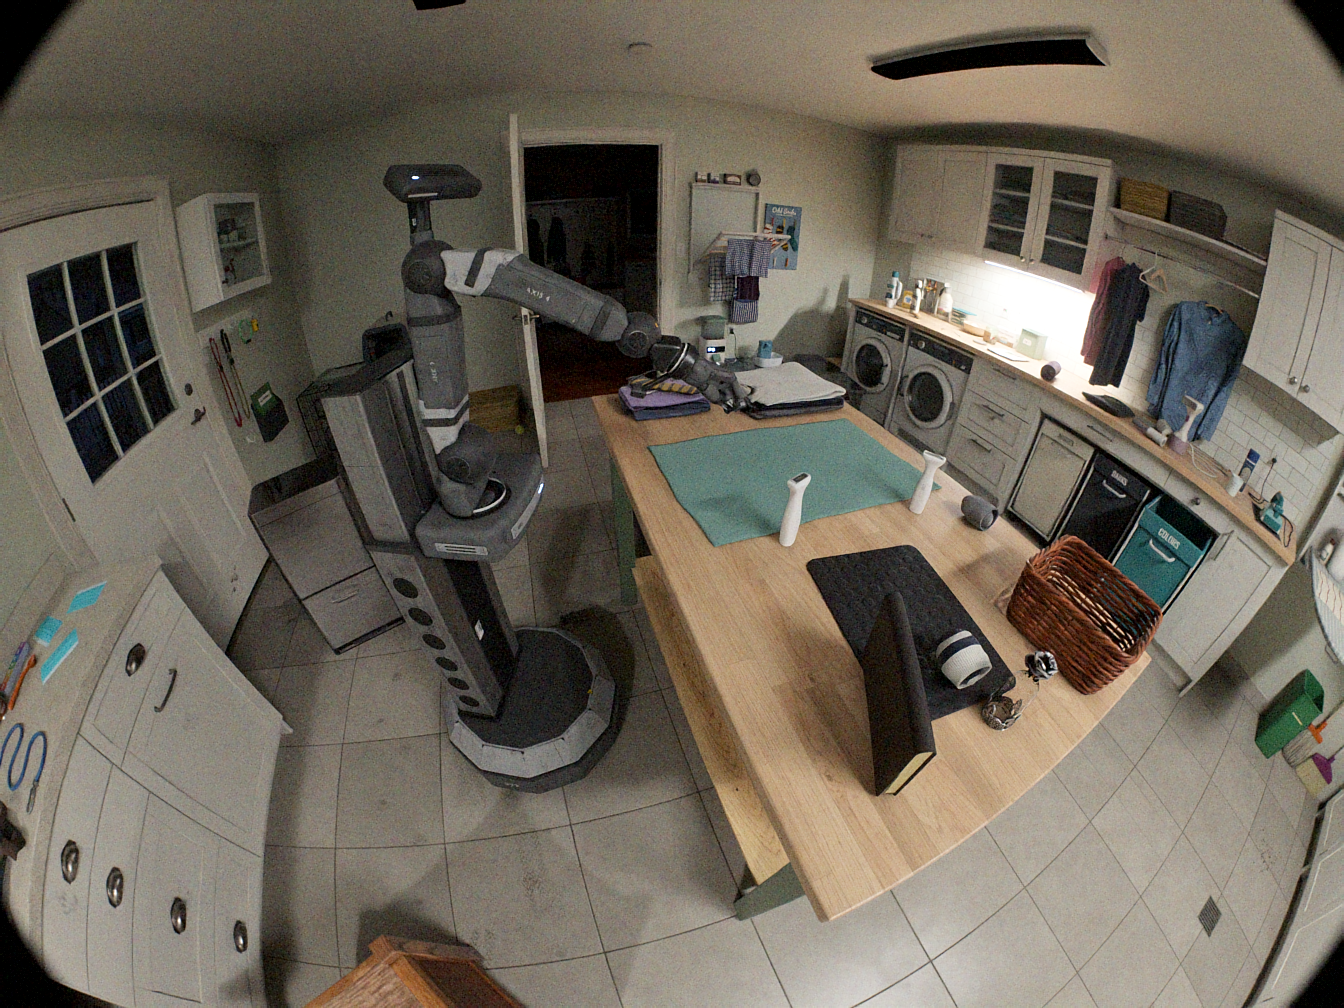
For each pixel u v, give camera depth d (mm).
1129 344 1655
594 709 1207
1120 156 1313
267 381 2042
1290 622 850
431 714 1372
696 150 2745
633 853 1056
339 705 1330
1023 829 987
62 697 283
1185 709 1160
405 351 772
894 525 882
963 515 916
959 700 538
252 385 1874
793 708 553
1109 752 1127
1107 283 1481
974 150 2035
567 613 1816
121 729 422
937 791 437
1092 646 491
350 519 1368
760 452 1110
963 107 1749
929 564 777
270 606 1665
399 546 766
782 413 1283
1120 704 1288
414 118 2001
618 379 4074
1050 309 2197
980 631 639
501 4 965
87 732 312
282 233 2035
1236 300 995
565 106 2301
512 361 3267
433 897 859
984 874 898
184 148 853
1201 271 1041
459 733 1114
